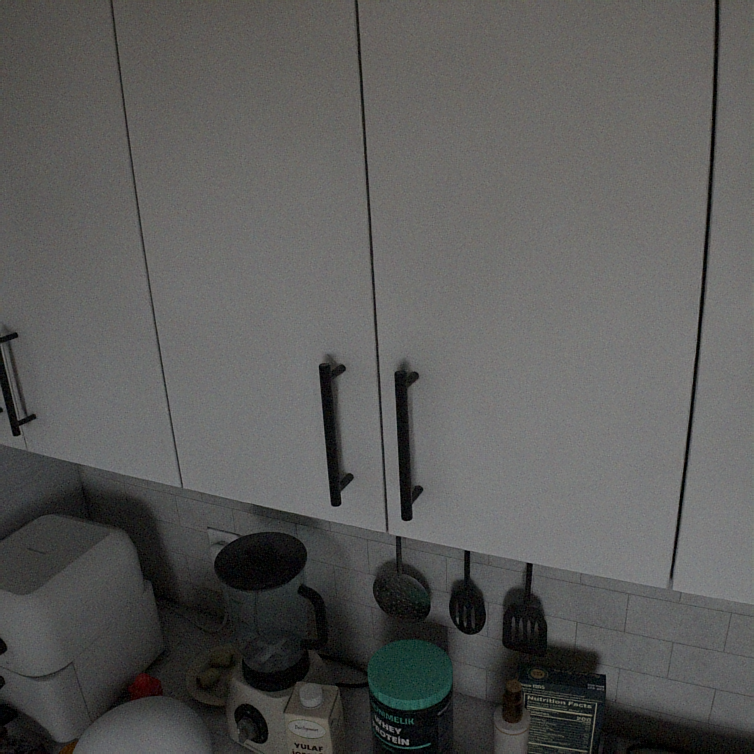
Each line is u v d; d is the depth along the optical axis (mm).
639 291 548
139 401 861
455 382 651
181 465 863
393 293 650
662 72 488
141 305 806
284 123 645
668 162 507
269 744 1058
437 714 985
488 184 576
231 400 788
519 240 580
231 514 1323
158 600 1518
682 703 1007
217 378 787
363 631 1263
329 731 910
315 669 1105
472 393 646
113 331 843
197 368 797
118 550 1209
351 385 706
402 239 629
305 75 619
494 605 1109
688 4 464
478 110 560
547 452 630
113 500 1484
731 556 579
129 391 864
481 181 578
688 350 544
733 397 539
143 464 897
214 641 1378
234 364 769
